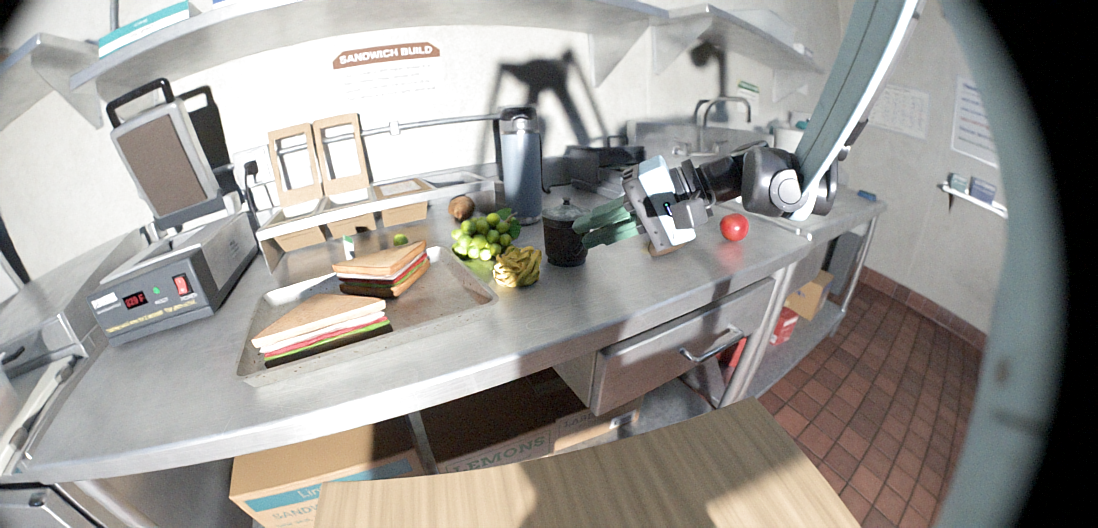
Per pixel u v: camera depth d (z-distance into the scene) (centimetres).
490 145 99.8
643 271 50.1
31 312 31.7
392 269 45.7
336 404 30.2
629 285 46.5
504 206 88.7
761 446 26.9
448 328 39.9
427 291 49.1
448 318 37.9
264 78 65.7
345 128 81.4
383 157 89.5
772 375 111.8
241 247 64.5
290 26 52.1
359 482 28.4
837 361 133.0
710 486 24.6
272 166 71.1
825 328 130.6
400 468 68.6
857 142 171.8
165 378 33.1
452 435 73.8
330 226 68.8
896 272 167.7
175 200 54.9
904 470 68.2
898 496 61.1
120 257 53.2
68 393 29.4
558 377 97.8
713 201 25.9
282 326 34.0
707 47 109.2
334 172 85.8
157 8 40.2
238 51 54.9
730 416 31.1
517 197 69.5
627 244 60.0
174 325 43.7
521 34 85.6
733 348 116.1
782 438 26.9
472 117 90.1
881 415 95.2
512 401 82.1
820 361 136.2
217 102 62.7
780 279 64.5
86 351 37.1
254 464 61.3
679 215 26.8
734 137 128.9
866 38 7.0
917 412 86.7
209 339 41.5
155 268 39.1
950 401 80.2
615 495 25.8
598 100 105.2
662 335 46.5
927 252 136.6
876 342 136.9
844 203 94.4
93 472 19.5
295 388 32.2
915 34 79.9
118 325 38.1
